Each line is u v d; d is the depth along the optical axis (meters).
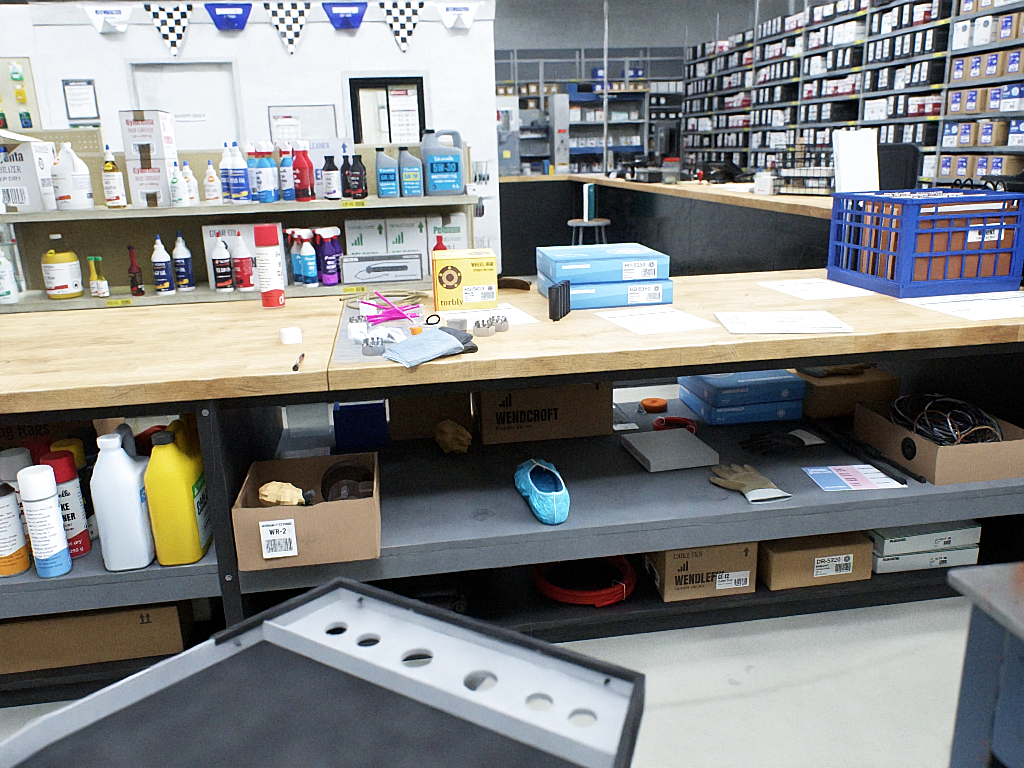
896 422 2.204
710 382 2.504
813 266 3.481
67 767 0.701
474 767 0.686
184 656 0.814
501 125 9.962
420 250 4.121
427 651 0.850
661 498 2.007
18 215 3.630
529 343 1.837
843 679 1.904
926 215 2.157
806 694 1.857
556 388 2.392
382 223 4.057
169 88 6.803
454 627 0.863
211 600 2.097
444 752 0.704
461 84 7.076
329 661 0.830
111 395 1.615
